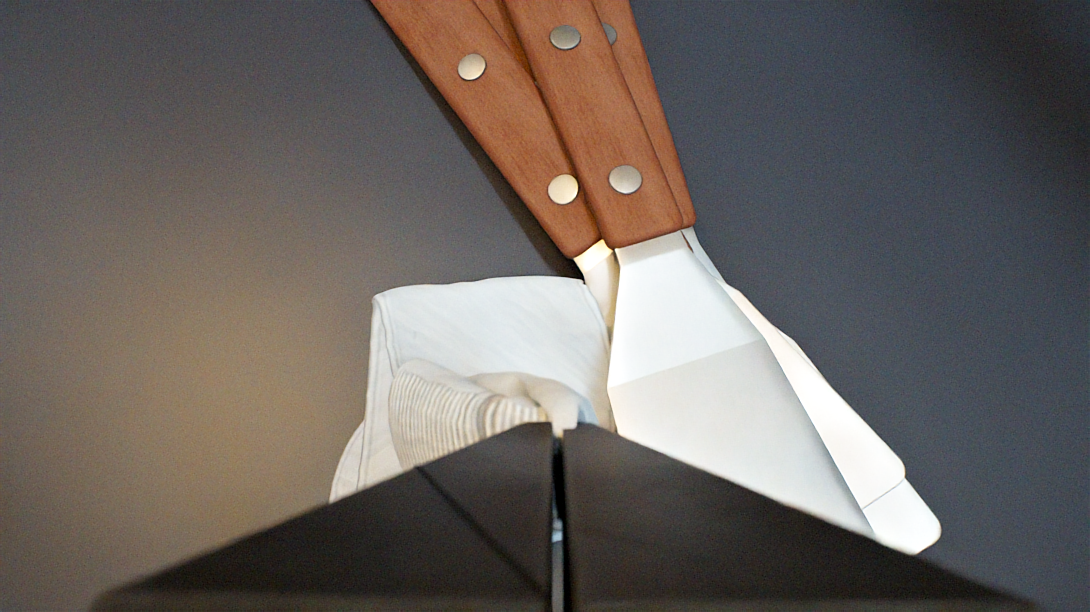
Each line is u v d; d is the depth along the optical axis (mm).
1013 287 301
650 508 58
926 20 333
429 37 283
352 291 271
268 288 268
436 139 291
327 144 285
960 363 290
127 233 268
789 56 319
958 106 322
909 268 298
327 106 290
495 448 92
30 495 241
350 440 256
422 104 294
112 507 243
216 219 273
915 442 279
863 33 327
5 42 282
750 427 231
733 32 319
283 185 279
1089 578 272
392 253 277
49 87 280
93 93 281
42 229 265
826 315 289
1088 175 320
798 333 285
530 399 138
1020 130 322
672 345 238
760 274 290
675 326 239
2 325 255
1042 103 328
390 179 284
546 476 73
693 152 301
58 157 273
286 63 293
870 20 329
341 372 263
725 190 298
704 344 239
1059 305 301
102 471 246
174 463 249
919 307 294
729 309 241
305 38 297
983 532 272
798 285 291
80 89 281
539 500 61
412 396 163
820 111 313
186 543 243
